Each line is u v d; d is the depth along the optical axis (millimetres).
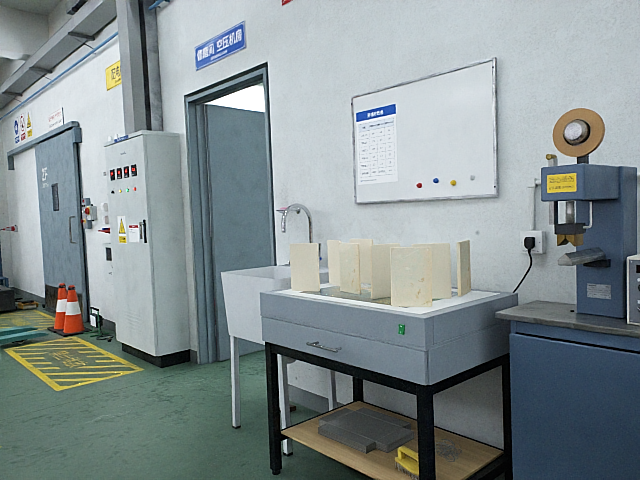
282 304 2162
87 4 4696
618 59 1737
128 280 4272
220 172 4086
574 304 1854
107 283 5472
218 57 3557
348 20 2636
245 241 4263
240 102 6772
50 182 6523
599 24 1774
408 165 2392
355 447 2112
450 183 2209
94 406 3255
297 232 3055
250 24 3266
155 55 4214
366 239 2413
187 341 4149
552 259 1941
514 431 1735
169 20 4057
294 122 3008
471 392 2240
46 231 6810
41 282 7431
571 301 1900
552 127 1909
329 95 2775
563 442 1615
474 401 2232
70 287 5376
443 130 2239
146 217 3926
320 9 2784
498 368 2136
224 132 4107
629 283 1516
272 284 2423
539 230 1970
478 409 2220
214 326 4121
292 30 2967
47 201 6681
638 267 1495
